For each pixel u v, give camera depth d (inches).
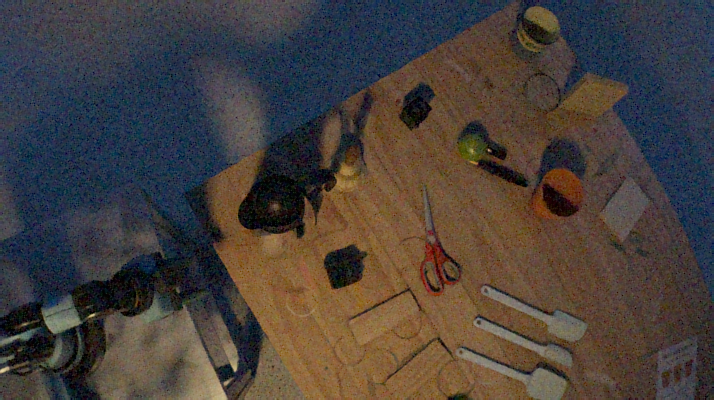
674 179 72.18
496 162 43.42
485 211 42.25
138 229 43.44
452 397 38.00
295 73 78.96
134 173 75.22
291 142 44.43
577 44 79.46
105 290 29.77
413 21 81.05
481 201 42.50
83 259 42.79
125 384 39.75
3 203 74.39
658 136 74.43
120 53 80.83
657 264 40.04
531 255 41.02
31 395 39.42
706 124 74.71
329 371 39.04
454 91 45.37
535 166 43.20
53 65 80.68
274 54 79.95
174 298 32.68
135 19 82.51
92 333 39.29
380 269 41.22
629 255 40.49
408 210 42.50
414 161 43.67
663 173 72.58
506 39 46.76
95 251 42.97
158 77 79.42
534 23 44.48
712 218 69.75
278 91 78.20
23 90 79.62
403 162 43.67
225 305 69.62
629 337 38.31
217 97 78.20
